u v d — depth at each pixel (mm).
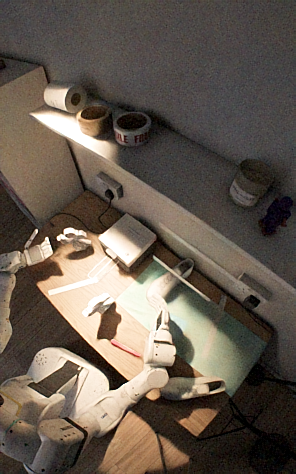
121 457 1177
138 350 925
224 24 295
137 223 1059
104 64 560
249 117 405
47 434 425
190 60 396
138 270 1109
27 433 417
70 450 473
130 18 395
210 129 499
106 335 962
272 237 419
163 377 690
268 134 401
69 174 1258
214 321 966
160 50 421
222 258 870
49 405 699
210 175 502
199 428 743
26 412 622
